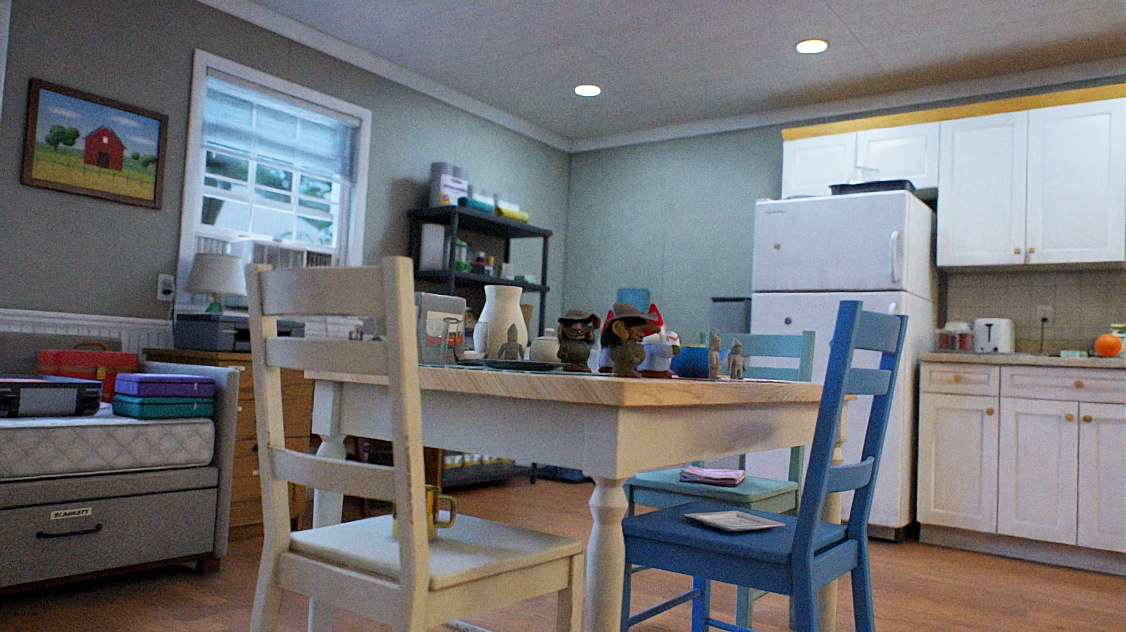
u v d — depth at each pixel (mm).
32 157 3101
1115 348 3380
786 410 1856
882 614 2648
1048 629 2578
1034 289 4105
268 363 1326
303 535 1404
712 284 5200
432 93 4823
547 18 3824
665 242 5433
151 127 3479
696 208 5311
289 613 2355
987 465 3644
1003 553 3644
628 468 1258
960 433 3721
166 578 2638
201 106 3659
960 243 4053
